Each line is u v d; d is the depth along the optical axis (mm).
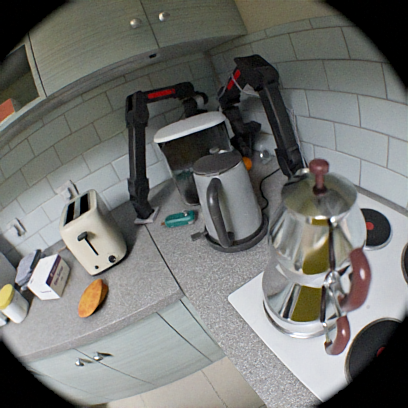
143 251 660
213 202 417
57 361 471
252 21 548
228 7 529
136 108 660
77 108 748
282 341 304
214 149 496
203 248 593
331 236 202
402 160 357
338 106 490
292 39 473
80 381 559
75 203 675
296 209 221
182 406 779
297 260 226
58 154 781
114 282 577
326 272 207
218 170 455
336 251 200
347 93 434
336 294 239
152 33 490
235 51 731
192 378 947
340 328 174
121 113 844
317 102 555
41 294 558
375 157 450
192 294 473
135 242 713
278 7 417
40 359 436
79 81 491
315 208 207
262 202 676
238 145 844
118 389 684
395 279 275
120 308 488
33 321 488
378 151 430
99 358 499
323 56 424
